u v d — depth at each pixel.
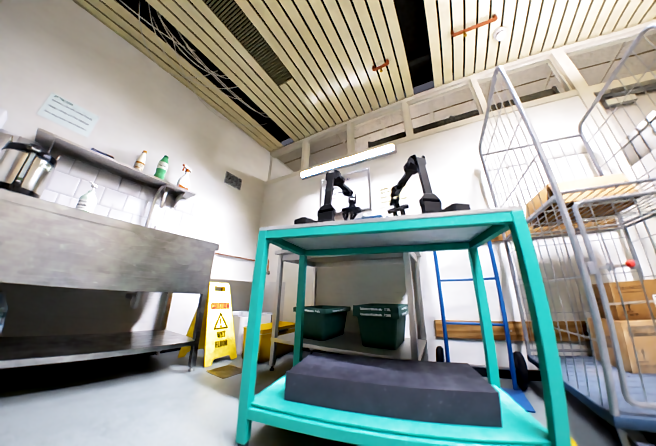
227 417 0.821
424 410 0.599
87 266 0.926
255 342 0.760
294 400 0.717
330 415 0.636
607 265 0.570
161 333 1.462
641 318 0.722
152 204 1.672
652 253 0.978
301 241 1.087
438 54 1.766
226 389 1.077
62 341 0.994
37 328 1.034
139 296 1.305
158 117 1.842
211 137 2.331
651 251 0.982
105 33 1.490
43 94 1.161
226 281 2.244
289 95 2.242
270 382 1.201
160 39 1.649
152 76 1.820
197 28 1.588
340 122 2.607
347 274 1.957
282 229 0.885
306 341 1.383
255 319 0.777
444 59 1.805
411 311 1.084
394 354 1.097
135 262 1.109
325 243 1.120
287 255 1.641
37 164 0.931
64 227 0.870
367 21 1.555
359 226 0.780
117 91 1.561
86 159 1.328
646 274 0.970
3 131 0.991
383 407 0.634
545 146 1.446
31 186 0.910
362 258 1.798
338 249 1.233
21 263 0.729
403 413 0.612
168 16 1.485
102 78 1.471
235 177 2.549
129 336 1.286
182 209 1.938
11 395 0.712
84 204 1.056
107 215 1.432
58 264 0.834
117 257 1.040
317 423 0.609
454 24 1.525
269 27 1.606
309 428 0.604
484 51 1.699
